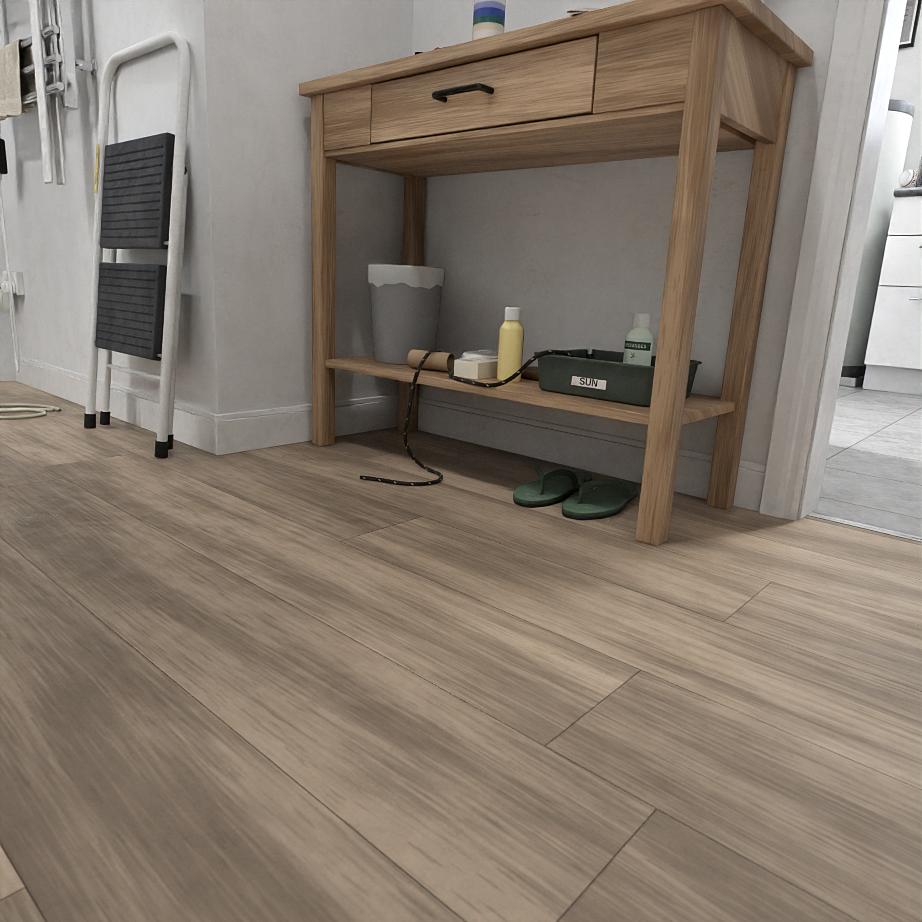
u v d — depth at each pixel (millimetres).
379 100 1382
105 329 1639
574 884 474
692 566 1042
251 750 592
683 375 1066
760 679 742
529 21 1511
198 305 1524
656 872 488
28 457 1453
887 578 1033
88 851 482
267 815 522
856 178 1150
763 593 959
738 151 1266
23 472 1347
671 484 1111
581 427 1575
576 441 1576
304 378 1690
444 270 1606
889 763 616
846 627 870
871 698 716
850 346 3478
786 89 1154
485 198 1659
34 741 590
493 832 516
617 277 1462
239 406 1572
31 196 2074
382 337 1593
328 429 1674
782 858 505
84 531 1063
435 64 1253
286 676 704
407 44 1729
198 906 444
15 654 720
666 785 575
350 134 1453
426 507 1256
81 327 1969
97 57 1667
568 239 1526
